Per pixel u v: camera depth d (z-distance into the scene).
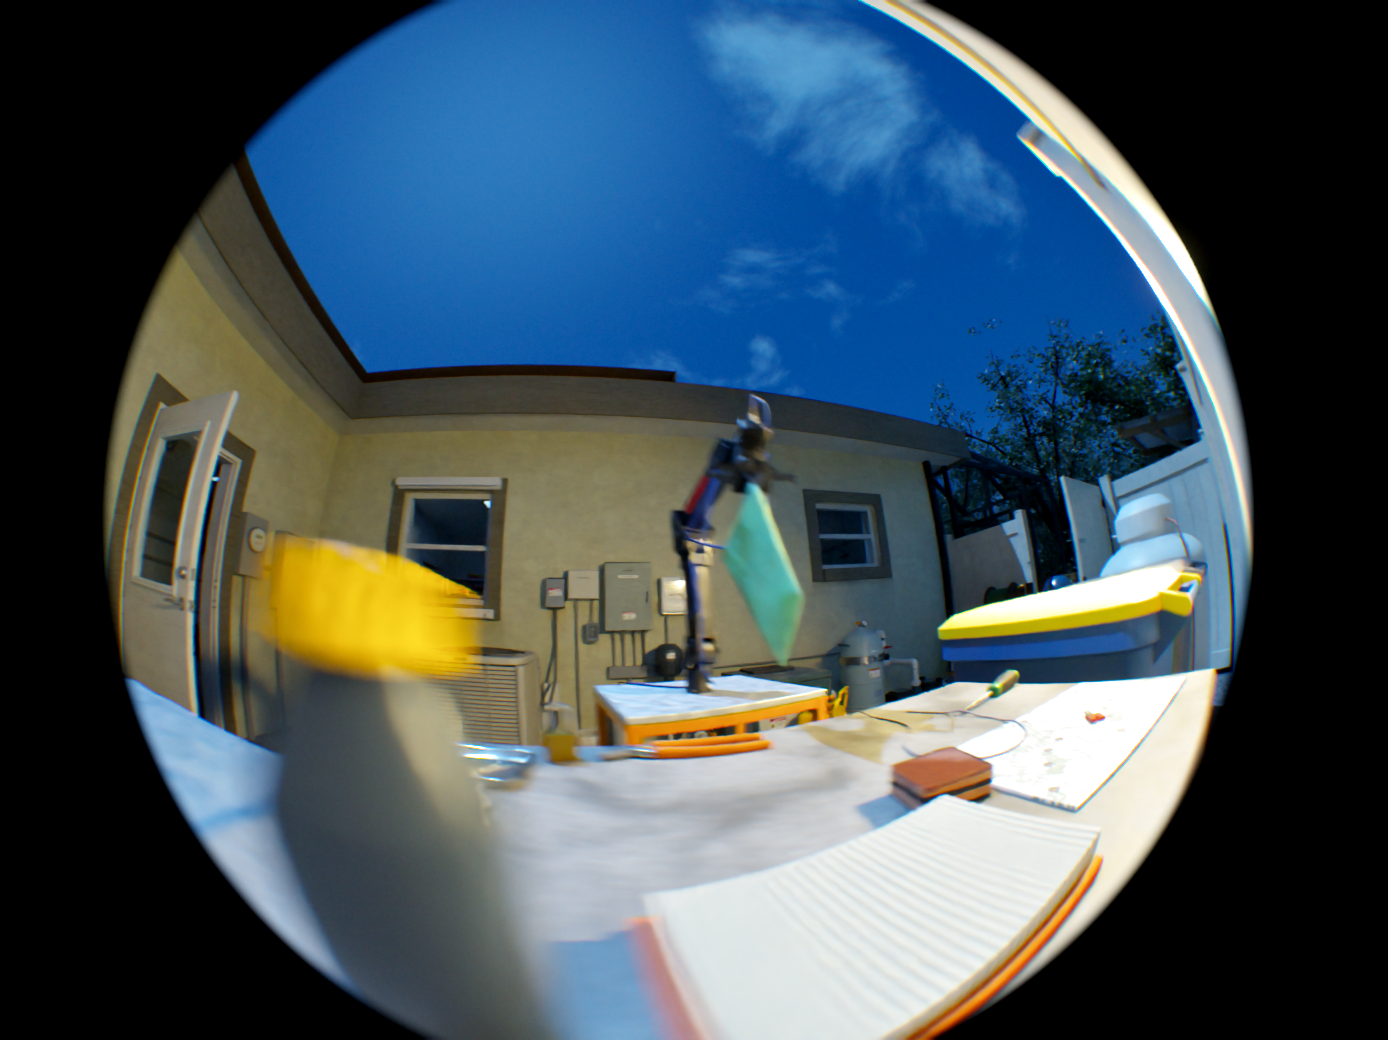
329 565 0.061
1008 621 0.703
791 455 4.039
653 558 3.458
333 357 2.256
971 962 0.050
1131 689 0.256
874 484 4.198
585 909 0.161
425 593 0.080
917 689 2.953
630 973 0.105
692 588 0.944
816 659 3.523
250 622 1.725
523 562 3.211
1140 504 1.030
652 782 0.397
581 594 3.147
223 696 1.240
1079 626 0.504
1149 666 0.338
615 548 3.411
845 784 0.336
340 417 2.759
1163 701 0.173
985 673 0.769
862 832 0.232
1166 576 0.403
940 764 0.267
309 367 1.964
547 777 0.396
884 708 0.621
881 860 0.153
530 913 0.069
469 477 3.183
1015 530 3.163
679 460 3.751
